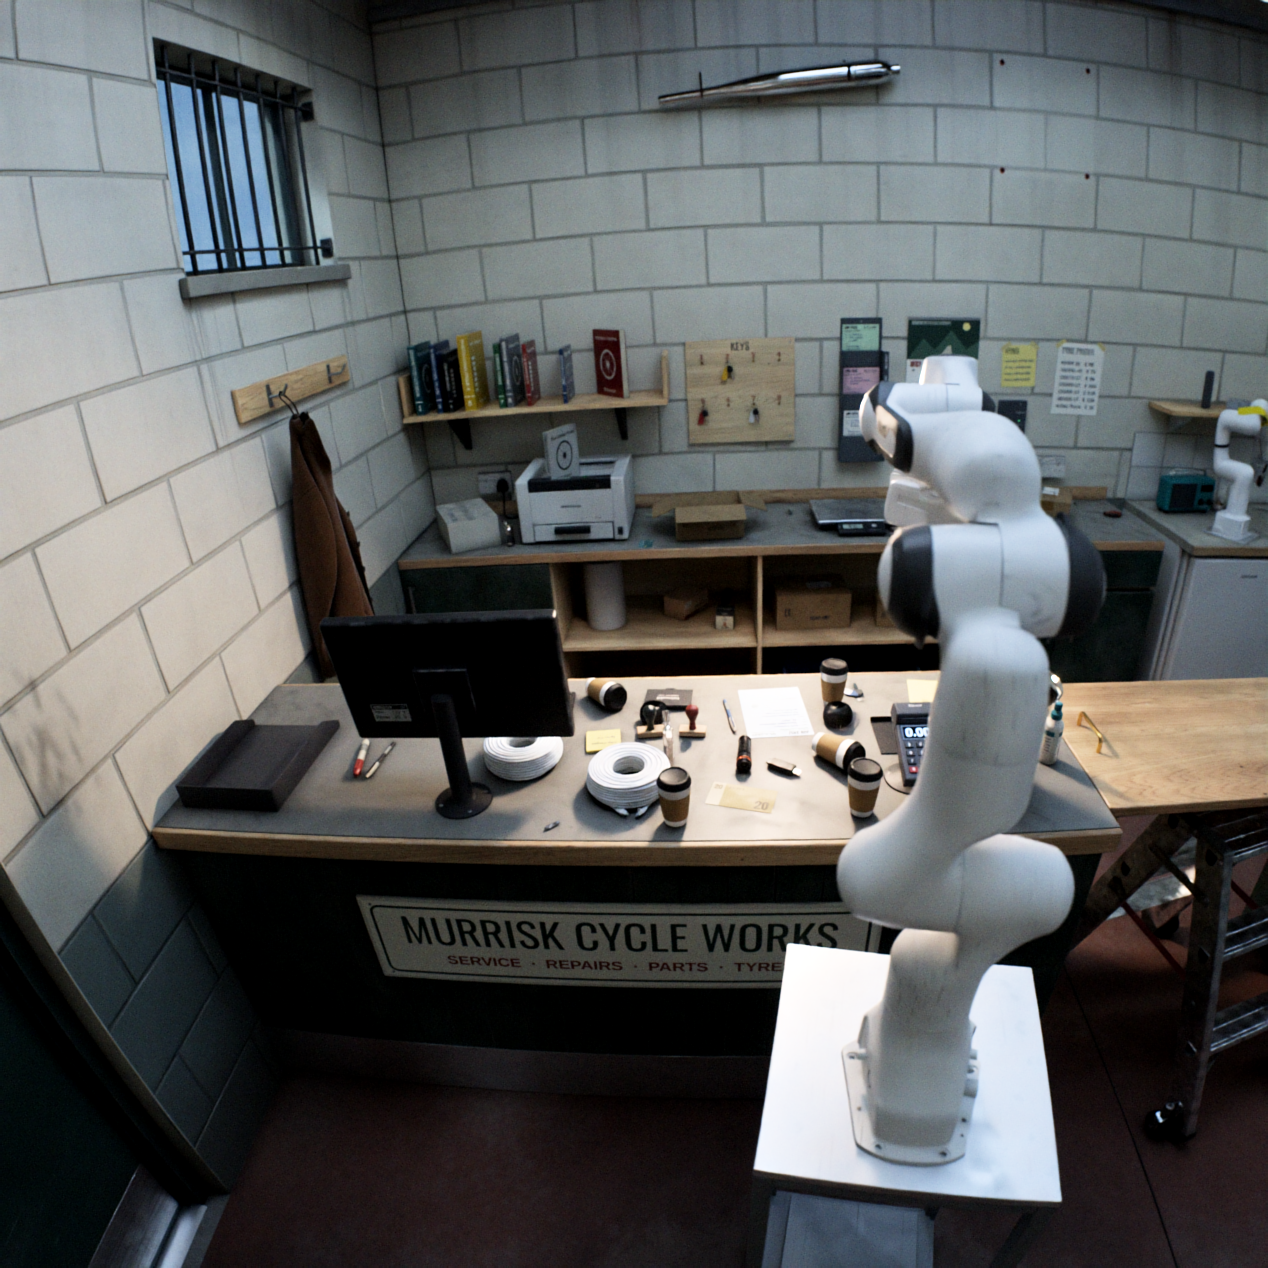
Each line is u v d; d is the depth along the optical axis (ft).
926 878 2.461
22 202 3.686
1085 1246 4.628
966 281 9.277
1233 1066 5.651
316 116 7.259
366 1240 5.203
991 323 9.481
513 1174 5.713
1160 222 8.542
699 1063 5.957
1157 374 9.485
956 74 8.066
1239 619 9.021
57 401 4.227
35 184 3.763
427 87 8.662
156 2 4.490
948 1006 2.717
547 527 9.835
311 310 7.526
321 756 5.835
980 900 2.466
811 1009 3.474
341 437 8.303
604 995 5.643
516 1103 6.301
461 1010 5.892
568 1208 5.440
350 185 8.212
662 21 8.123
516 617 4.645
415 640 4.781
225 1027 5.795
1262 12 6.868
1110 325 9.275
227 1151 5.561
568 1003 5.725
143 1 4.337
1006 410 9.915
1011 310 9.369
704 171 8.964
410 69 8.557
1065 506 9.165
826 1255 4.287
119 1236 4.530
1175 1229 4.548
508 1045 6.061
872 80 7.999
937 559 2.296
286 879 5.374
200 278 5.475
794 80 8.065
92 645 4.622
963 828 2.339
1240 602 8.911
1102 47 7.601
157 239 5.034
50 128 3.781
